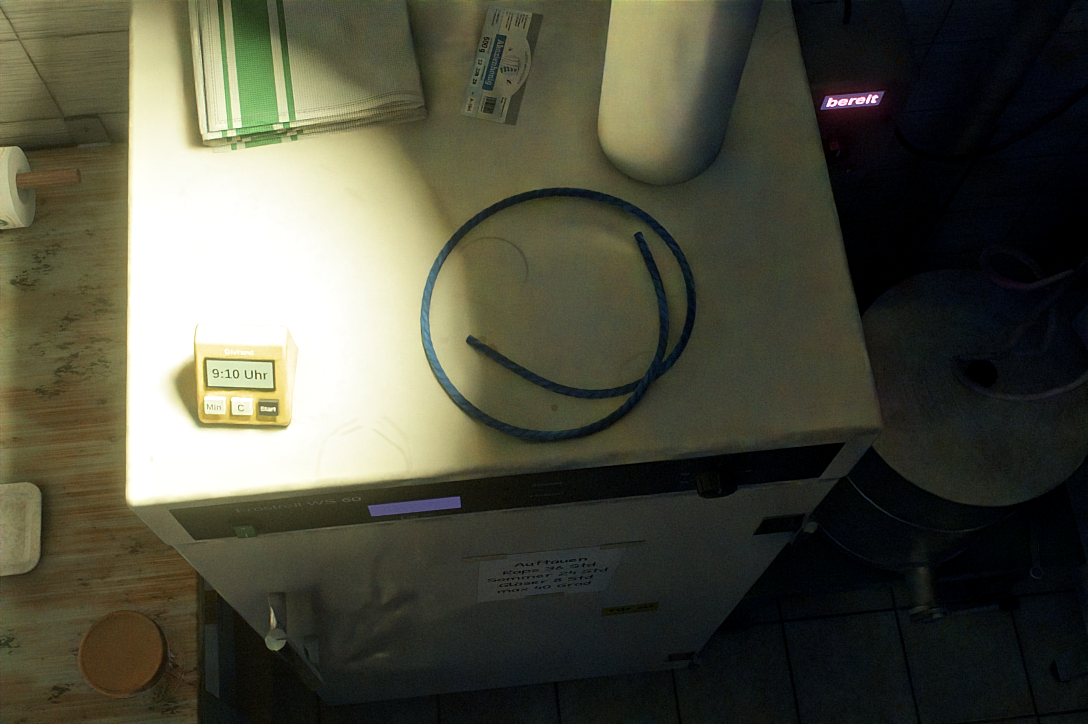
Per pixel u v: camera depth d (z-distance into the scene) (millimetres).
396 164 1097
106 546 1380
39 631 1346
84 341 1467
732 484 1051
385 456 1001
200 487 990
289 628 1480
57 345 1465
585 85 1128
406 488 1013
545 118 1116
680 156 1051
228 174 1092
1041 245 2148
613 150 1081
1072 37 1589
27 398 1441
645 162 1065
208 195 1084
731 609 1669
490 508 1092
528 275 1060
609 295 1054
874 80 1265
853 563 1943
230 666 1915
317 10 1117
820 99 1282
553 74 1132
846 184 1878
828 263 1067
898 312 1674
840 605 2221
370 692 1994
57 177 1440
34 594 1360
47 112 1505
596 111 1119
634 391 1012
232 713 1597
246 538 1114
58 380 1449
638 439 1009
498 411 1016
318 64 1096
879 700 2163
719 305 1052
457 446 1005
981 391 1475
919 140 1782
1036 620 2216
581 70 1134
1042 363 1648
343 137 1106
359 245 1068
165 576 1368
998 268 2217
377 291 1053
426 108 1113
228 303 1048
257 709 1930
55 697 1321
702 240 1074
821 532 1946
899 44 1280
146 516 1013
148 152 1099
